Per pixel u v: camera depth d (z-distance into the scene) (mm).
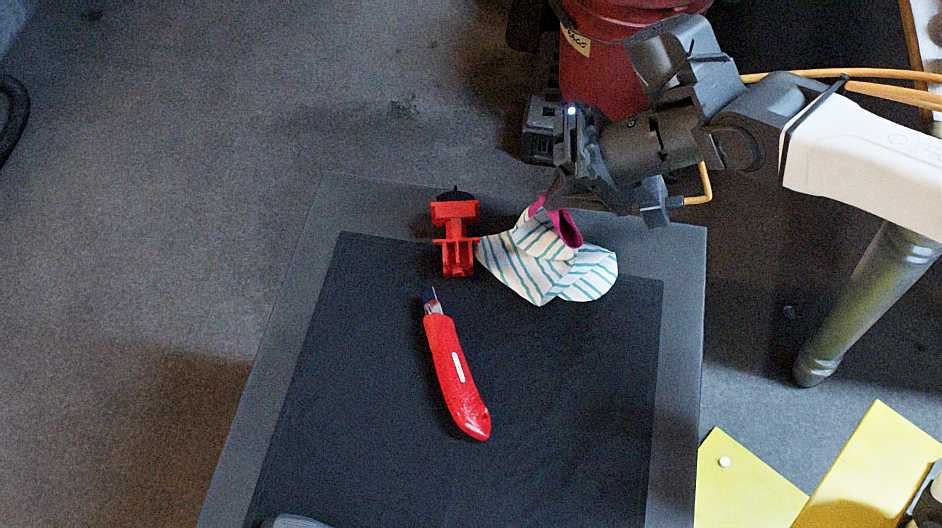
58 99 1920
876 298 1190
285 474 746
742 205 1737
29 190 1766
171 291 1621
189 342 1558
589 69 1582
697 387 795
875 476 814
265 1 2109
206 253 1672
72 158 1816
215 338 1563
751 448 1438
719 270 1646
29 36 2048
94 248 1679
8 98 1924
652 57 634
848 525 787
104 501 1385
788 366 1527
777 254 1668
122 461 1426
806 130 555
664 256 879
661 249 885
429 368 806
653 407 782
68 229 1707
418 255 879
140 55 2001
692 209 1731
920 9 959
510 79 1945
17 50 2019
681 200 775
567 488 739
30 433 1453
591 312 841
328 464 752
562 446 761
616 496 735
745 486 1387
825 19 2073
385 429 771
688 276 865
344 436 767
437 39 2023
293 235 1696
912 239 1061
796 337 1561
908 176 510
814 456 1429
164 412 1478
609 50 1511
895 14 2089
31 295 1616
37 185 1773
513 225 902
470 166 1797
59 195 1757
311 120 1874
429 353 815
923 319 1581
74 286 1628
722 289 1622
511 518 723
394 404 785
